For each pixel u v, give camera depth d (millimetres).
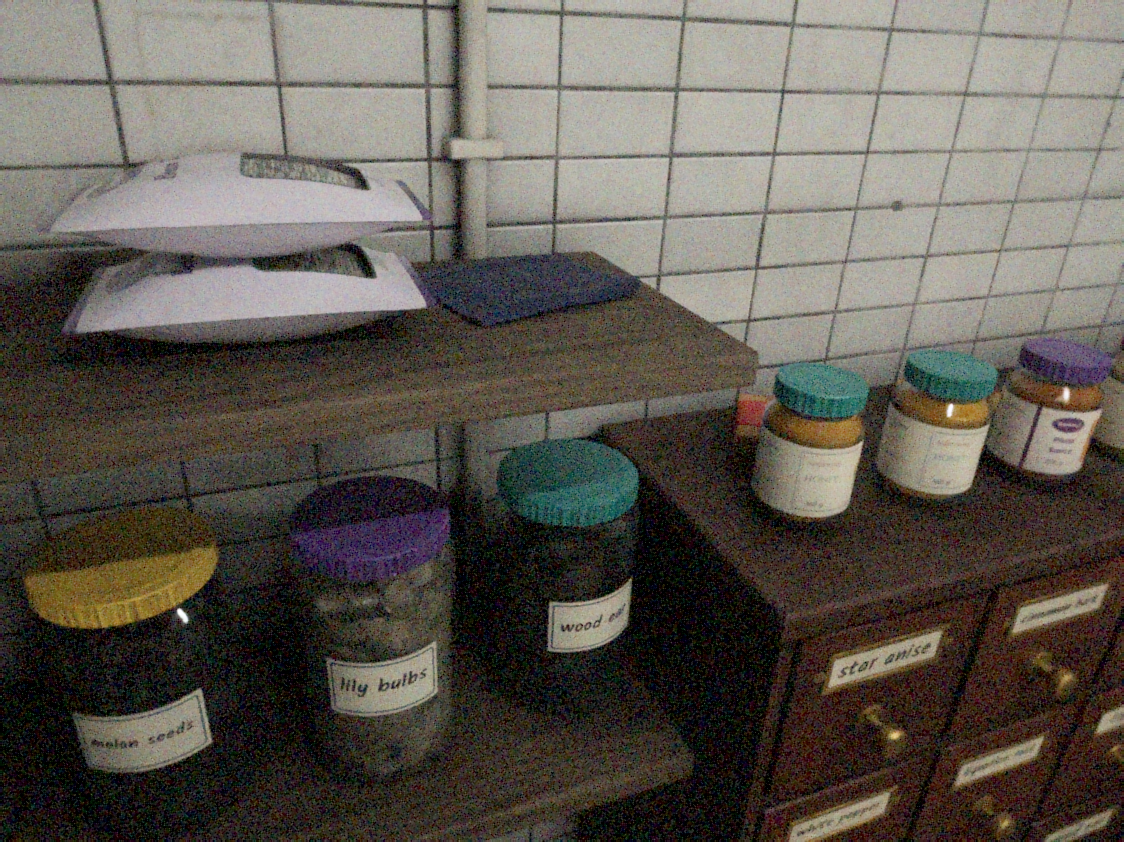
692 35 619
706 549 567
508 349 442
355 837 525
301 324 417
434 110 574
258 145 543
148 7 489
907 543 567
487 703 633
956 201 784
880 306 806
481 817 541
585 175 636
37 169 503
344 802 548
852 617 511
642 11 597
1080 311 919
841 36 664
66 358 408
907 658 568
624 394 432
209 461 624
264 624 704
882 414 763
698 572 607
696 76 634
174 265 415
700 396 772
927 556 554
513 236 636
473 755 587
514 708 629
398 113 566
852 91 690
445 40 557
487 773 574
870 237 764
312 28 525
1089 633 650
